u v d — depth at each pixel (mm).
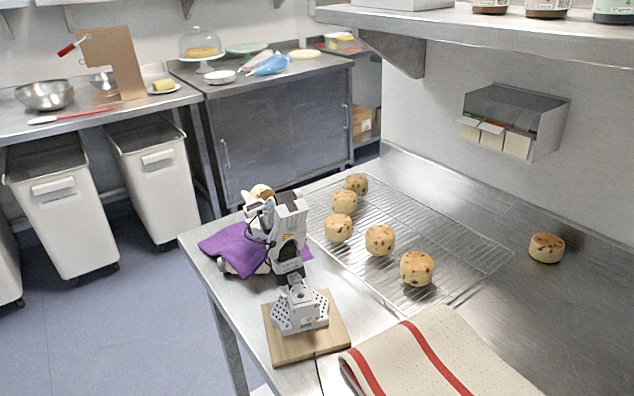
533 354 656
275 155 2556
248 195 855
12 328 1936
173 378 1656
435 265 854
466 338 650
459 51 967
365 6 900
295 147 2652
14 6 1825
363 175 1086
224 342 1139
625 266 791
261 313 760
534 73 836
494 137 835
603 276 803
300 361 665
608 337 679
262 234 722
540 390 590
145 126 2275
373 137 3242
